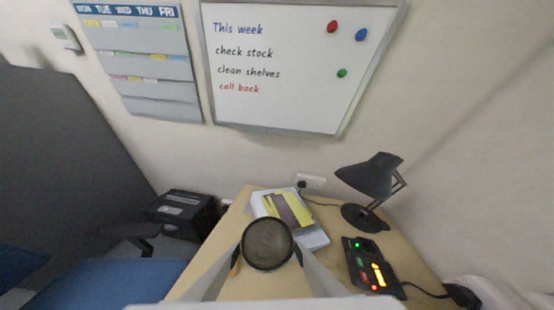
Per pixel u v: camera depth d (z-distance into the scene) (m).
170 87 0.494
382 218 0.564
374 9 0.300
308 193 0.733
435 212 0.421
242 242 0.132
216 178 0.796
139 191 0.914
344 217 0.539
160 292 0.431
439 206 0.415
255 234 0.139
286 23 0.338
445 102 0.387
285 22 0.337
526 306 0.246
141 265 0.492
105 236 0.430
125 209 0.856
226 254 0.107
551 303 0.218
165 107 0.549
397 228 0.522
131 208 0.891
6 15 0.454
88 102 0.595
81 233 0.682
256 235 0.139
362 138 0.495
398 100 0.404
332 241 0.442
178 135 0.644
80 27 0.426
